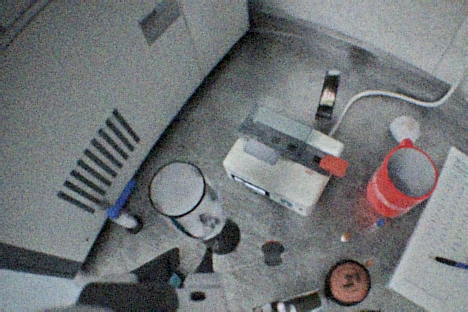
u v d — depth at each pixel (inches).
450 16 13.88
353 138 20.03
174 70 16.52
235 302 17.12
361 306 17.25
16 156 9.13
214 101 20.53
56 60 8.84
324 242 18.17
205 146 19.58
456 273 17.30
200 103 20.47
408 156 16.82
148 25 12.39
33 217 11.30
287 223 18.41
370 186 18.10
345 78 21.37
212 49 18.88
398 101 21.01
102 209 15.99
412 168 17.66
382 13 16.22
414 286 17.06
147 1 11.33
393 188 15.23
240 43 22.09
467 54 15.57
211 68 20.19
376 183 16.91
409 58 18.53
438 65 17.70
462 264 17.10
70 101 10.64
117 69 12.29
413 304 17.32
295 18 19.52
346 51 19.98
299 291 17.40
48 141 10.48
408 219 18.69
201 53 18.02
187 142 19.64
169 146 19.54
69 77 9.91
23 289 49.23
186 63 17.20
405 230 18.50
